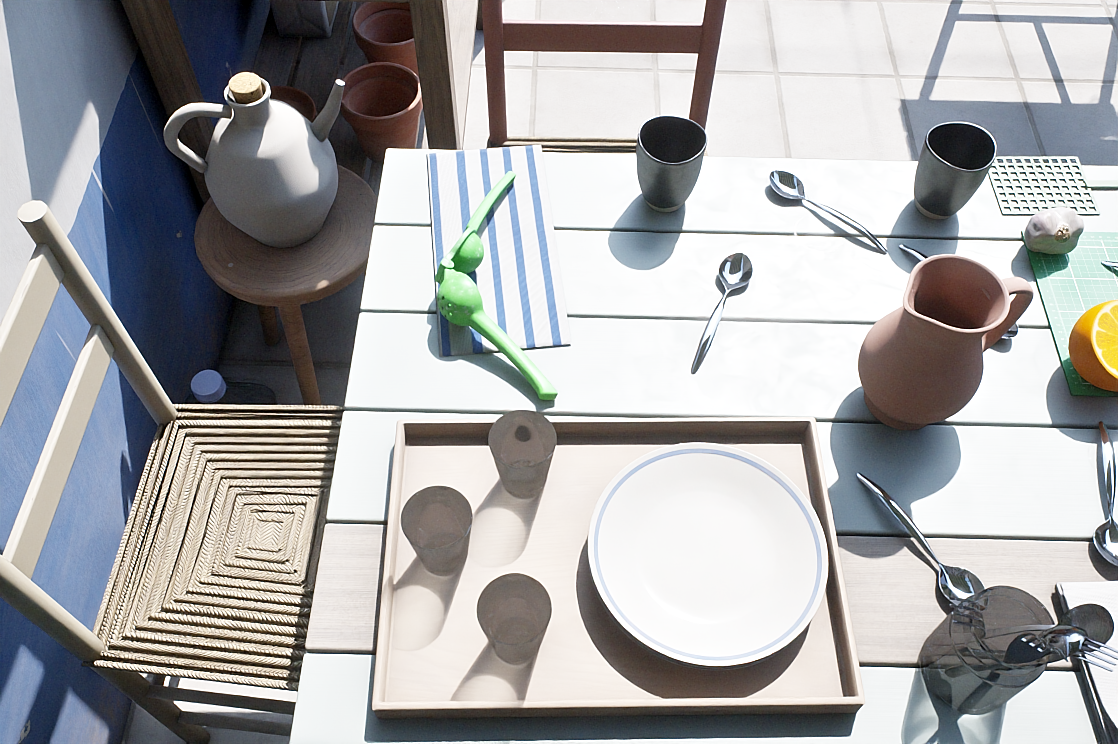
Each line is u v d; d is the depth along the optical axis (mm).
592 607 974
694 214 1267
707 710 913
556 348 1151
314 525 1356
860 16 2652
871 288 1205
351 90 1894
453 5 2212
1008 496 1055
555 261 1218
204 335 1948
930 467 1073
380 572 999
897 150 2380
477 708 900
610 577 963
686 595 966
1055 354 1156
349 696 932
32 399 1320
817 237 1249
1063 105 2474
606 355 1147
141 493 1378
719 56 2556
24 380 1299
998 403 1118
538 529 1018
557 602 976
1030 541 1028
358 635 964
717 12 1539
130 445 1625
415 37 1555
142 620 1281
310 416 1451
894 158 2365
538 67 2523
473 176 1293
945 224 1263
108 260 1531
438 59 1589
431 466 1056
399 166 1305
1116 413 1113
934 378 998
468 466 1056
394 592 979
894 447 1086
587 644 954
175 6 1766
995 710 933
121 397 1587
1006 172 1312
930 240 1248
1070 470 1073
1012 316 1031
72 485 1434
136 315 1636
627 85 2491
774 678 939
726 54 2561
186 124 1712
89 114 1458
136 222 1627
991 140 1202
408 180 1292
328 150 1522
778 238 1247
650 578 975
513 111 2435
